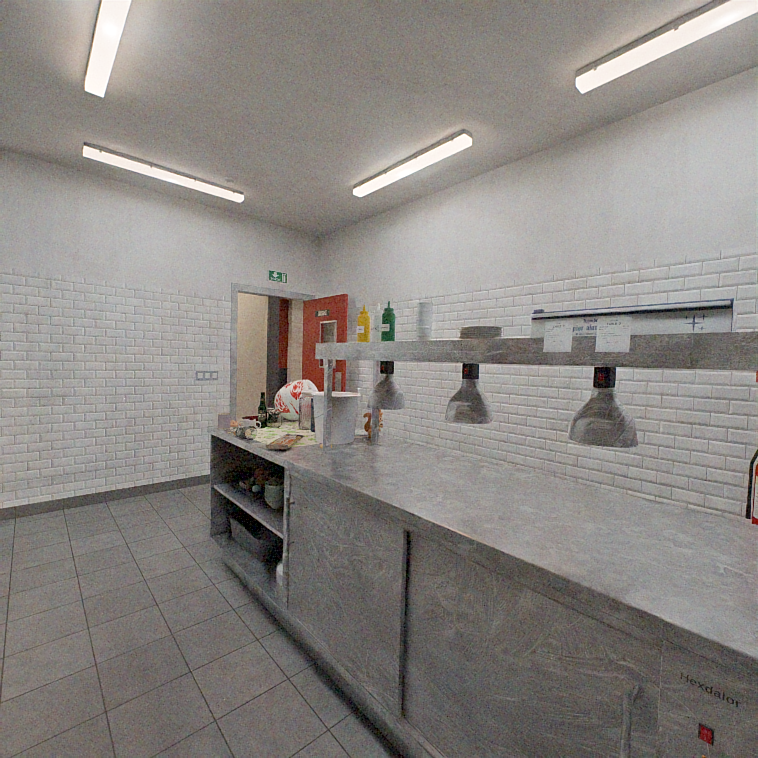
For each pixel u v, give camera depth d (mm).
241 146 2874
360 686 1403
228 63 2066
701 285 2153
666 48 1797
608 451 2506
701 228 2151
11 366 3111
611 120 2450
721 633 675
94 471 3507
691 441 2191
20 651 1764
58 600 2134
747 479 2021
